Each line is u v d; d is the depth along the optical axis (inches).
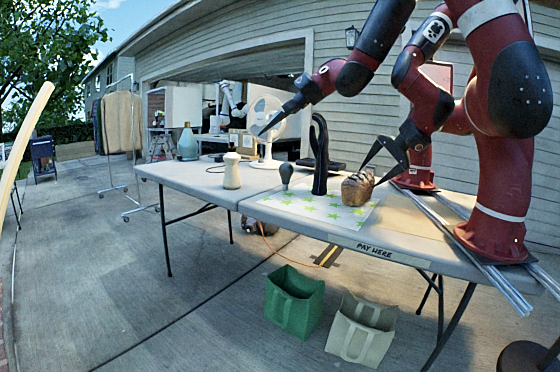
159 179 40.22
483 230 15.28
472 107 12.66
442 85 30.79
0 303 26.48
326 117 106.46
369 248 20.14
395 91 85.94
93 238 65.82
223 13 127.06
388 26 16.61
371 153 28.15
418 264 17.63
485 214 15.27
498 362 23.98
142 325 37.26
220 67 185.41
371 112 93.83
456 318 18.68
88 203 95.58
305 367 32.44
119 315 38.16
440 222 22.14
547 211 60.02
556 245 57.27
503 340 28.99
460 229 18.51
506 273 13.05
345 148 104.47
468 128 27.53
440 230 21.60
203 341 36.48
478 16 7.74
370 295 50.60
